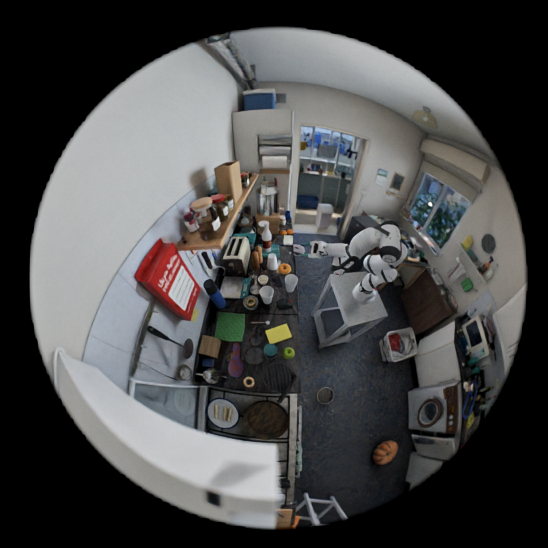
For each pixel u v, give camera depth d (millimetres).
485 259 493
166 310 495
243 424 547
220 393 657
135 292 330
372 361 1452
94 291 172
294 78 622
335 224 3318
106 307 207
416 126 731
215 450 84
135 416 76
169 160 376
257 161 1105
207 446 88
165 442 61
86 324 132
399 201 1983
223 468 53
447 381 569
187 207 597
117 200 211
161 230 443
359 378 1339
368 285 913
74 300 104
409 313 1729
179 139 372
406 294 1848
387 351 1362
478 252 601
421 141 902
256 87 691
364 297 995
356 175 1906
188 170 530
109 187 165
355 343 1627
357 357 1510
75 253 106
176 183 474
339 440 867
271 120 829
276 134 946
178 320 576
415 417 712
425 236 1625
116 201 208
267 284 1095
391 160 1422
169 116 238
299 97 919
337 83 575
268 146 1008
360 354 1530
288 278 1026
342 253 813
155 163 309
